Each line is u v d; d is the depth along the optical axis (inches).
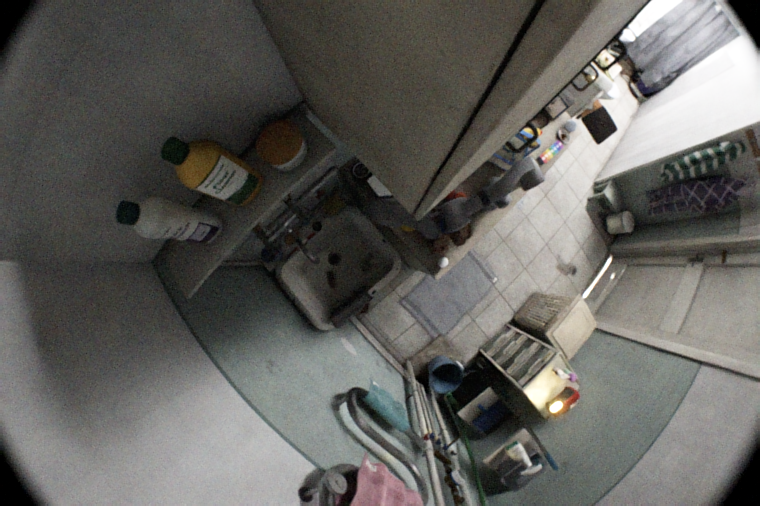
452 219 23.43
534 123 39.29
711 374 13.00
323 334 45.78
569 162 73.19
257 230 31.27
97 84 5.20
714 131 18.24
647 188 50.59
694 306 26.94
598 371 41.56
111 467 4.57
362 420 25.96
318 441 21.67
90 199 9.16
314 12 6.24
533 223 72.87
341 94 11.42
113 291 12.98
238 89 13.59
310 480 16.15
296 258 44.42
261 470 13.57
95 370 7.89
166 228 13.23
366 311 73.33
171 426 10.55
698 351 18.67
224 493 9.46
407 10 3.86
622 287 56.97
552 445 35.67
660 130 45.28
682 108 35.02
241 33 9.91
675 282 36.84
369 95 9.10
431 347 70.85
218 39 9.18
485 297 72.51
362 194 39.59
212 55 9.84
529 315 63.86
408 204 18.29
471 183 39.19
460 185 39.23
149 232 12.14
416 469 24.33
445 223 24.35
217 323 23.31
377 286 42.14
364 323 73.22
